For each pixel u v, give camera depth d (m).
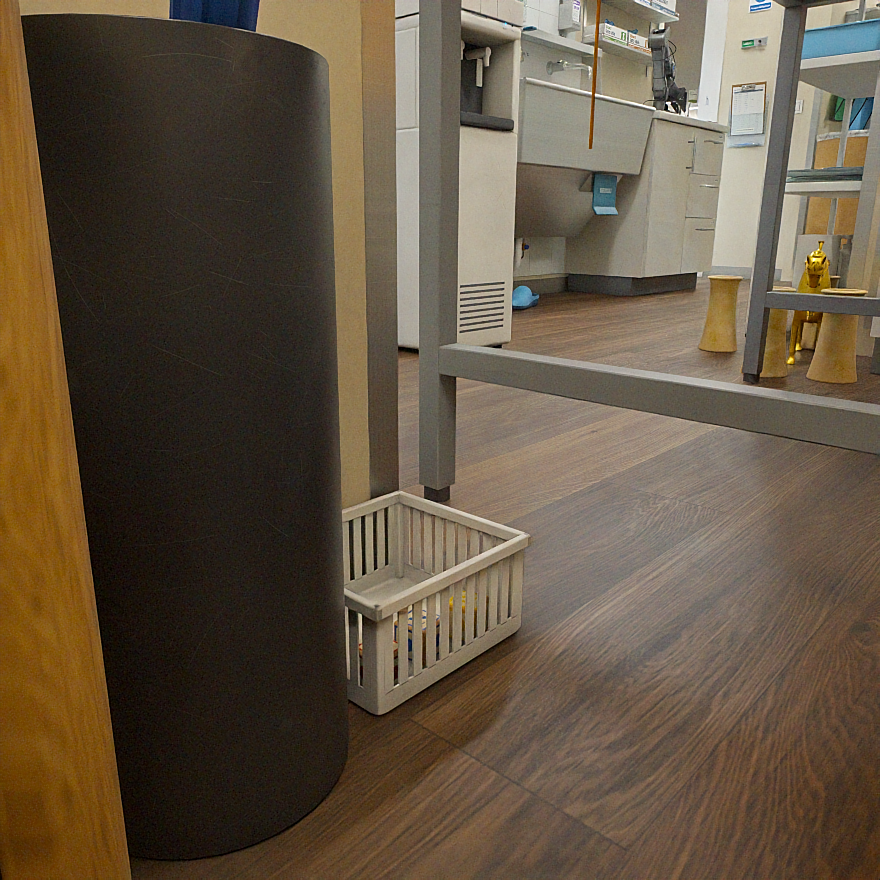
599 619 0.744
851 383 1.858
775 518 1.003
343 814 0.497
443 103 0.908
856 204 4.544
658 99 3.992
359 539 0.768
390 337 0.768
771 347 1.907
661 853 0.469
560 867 0.458
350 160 0.691
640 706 0.611
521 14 2.081
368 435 0.774
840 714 0.603
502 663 0.669
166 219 0.360
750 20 4.996
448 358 0.976
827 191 2.368
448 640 0.637
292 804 0.480
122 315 0.368
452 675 0.650
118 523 0.398
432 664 0.627
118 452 0.387
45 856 0.220
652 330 2.744
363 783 0.525
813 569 0.856
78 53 0.336
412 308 2.178
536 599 0.782
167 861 0.460
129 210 0.355
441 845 0.473
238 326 0.388
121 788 0.447
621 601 0.780
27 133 0.184
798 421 0.697
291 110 0.387
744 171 5.207
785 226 5.099
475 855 0.466
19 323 0.186
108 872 0.235
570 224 3.834
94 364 0.375
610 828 0.488
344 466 0.757
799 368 2.045
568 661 0.673
